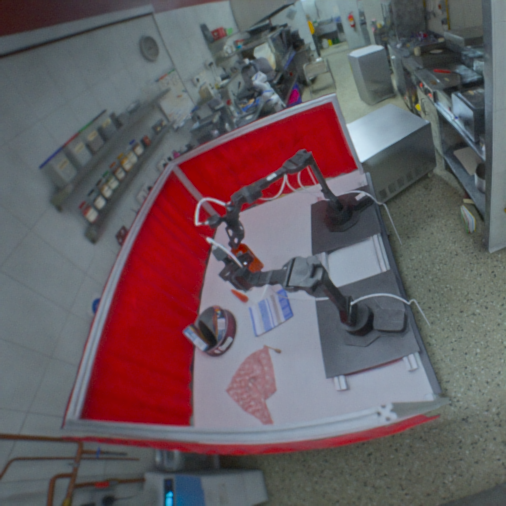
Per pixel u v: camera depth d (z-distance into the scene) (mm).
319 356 842
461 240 2058
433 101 2241
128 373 383
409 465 917
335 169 1629
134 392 361
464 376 1308
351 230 1260
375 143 2094
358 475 855
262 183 870
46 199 411
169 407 466
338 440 378
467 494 768
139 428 184
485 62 1045
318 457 916
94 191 763
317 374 786
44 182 408
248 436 256
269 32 3727
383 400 719
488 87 1105
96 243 705
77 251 554
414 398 723
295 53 4818
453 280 1807
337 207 1230
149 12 1271
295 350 855
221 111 2213
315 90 5099
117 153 1009
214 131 2104
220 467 702
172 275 880
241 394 681
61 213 495
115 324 434
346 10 6852
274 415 640
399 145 2132
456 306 1658
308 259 633
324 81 5466
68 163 514
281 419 633
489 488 723
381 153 2032
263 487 674
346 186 1580
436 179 2617
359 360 797
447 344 1469
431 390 742
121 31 976
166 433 206
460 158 2499
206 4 2411
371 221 1293
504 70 1029
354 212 1337
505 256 1905
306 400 704
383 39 4720
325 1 8066
